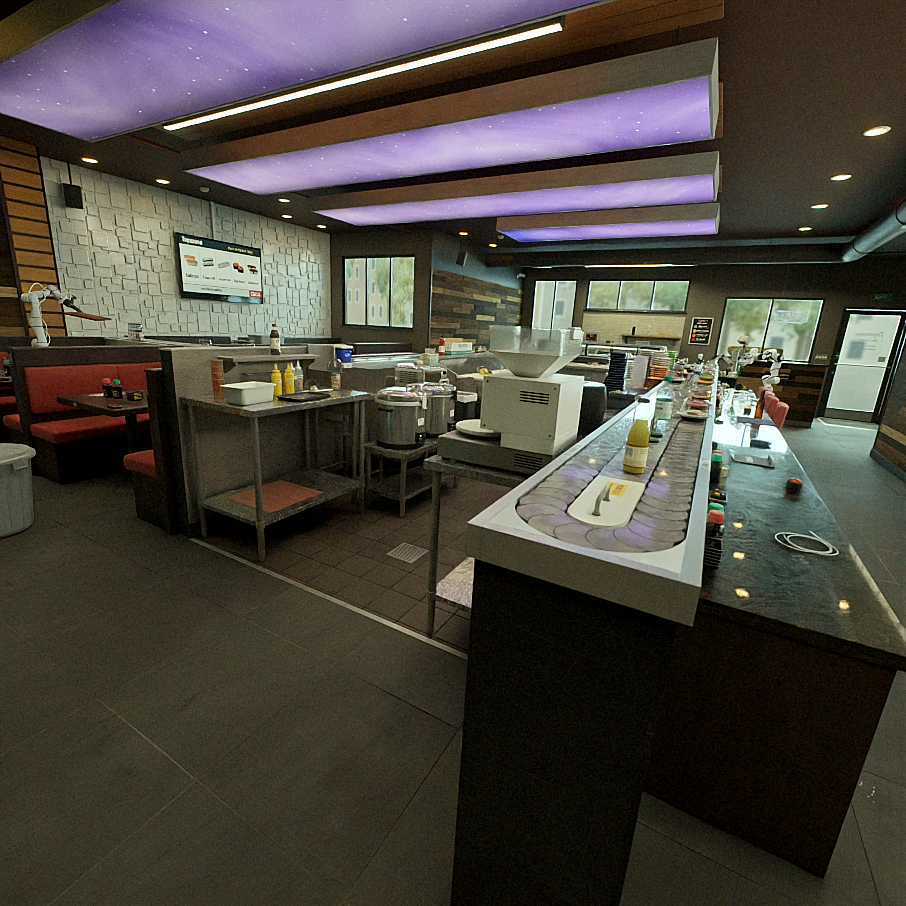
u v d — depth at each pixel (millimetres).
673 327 10254
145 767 1478
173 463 2910
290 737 1612
